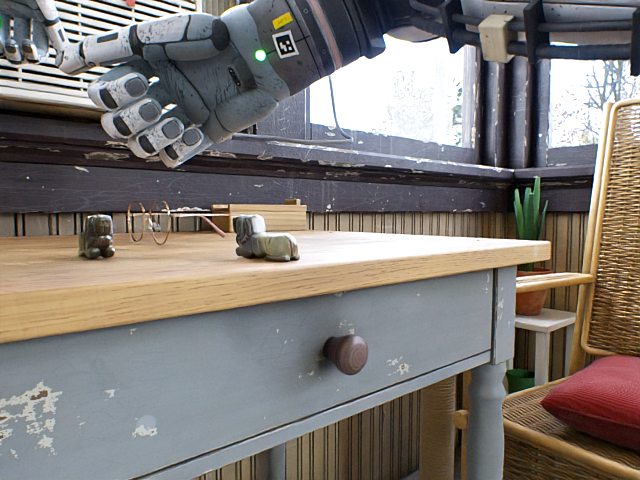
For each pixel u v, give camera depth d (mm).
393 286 456
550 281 985
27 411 259
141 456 302
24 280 262
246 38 281
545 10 206
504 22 220
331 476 1184
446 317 518
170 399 313
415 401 1396
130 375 295
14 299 223
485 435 606
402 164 1210
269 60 287
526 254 561
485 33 227
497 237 1660
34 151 698
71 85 636
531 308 1427
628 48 185
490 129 1635
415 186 1315
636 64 184
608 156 1142
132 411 297
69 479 275
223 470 978
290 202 956
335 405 414
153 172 832
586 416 722
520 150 1629
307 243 565
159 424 309
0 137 653
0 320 220
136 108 272
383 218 1264
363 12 266
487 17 229
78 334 274
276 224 896
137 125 276
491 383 603
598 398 720
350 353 377
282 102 1028
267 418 366
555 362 1570
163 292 271
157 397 307
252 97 304
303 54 275
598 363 870
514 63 1632
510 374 1528
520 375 1534
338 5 261
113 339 287
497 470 609
